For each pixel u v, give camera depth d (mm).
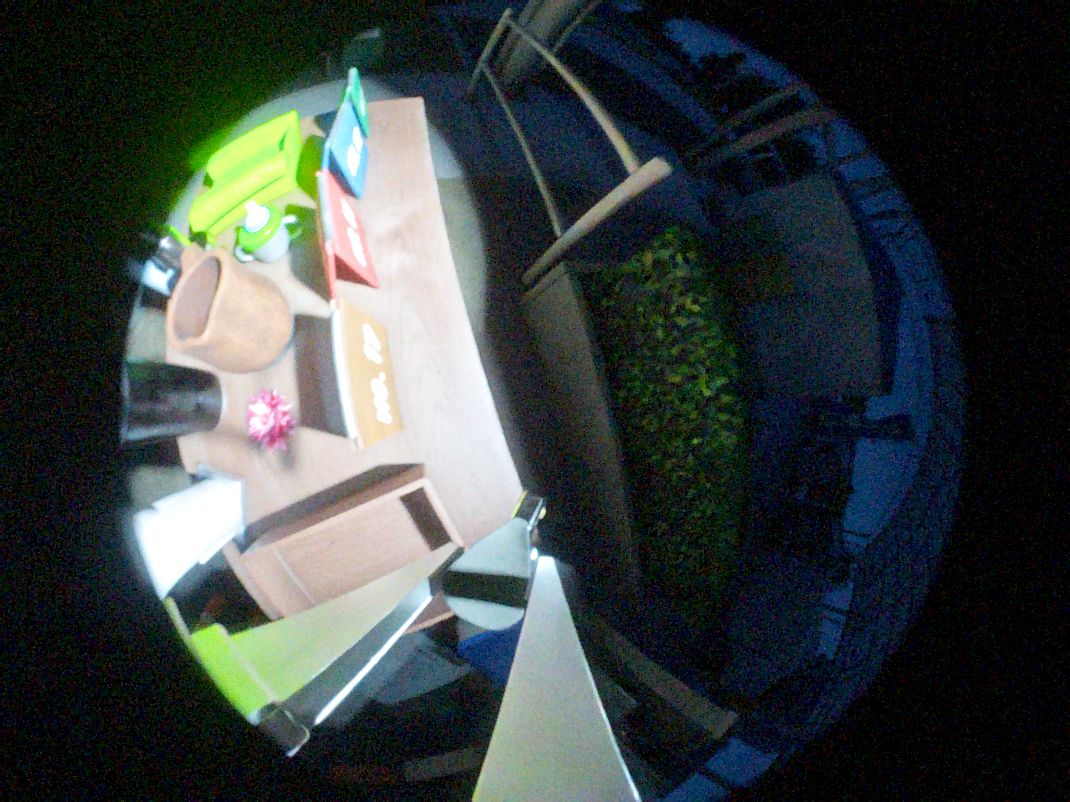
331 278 192
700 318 510
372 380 235
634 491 1011
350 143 149
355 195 235
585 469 1114
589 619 1193
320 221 151
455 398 355
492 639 307
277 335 177
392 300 299
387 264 287
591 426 962
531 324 1087
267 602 175
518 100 954
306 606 200
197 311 73
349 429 179
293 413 237
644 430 846
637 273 622
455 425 356
